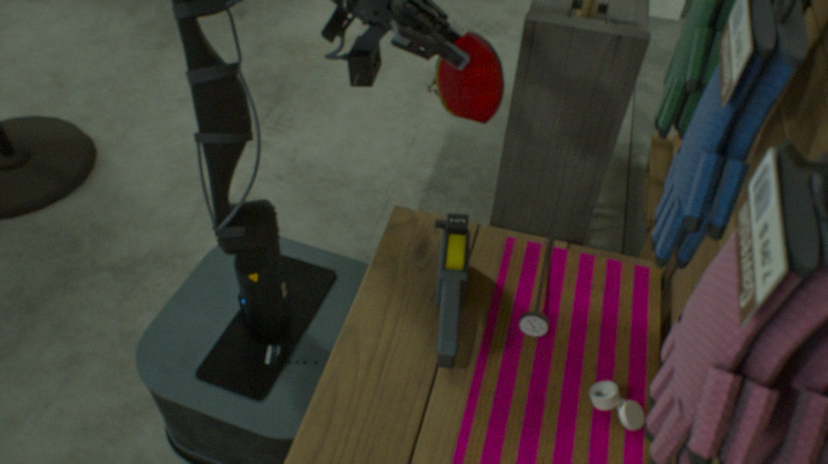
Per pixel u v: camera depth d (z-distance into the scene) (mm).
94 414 1568
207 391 1289
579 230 1351
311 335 1389
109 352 1686
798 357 383
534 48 1094
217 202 1134
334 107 2445
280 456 1295
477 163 2258
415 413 902
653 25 2966
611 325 1013
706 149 512
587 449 872
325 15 2909
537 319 966
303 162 2225
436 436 880
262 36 2767
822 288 312
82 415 1565
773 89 453
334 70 2614
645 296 1055
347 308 1441
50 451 1501
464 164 2251
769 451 423
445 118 2426
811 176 354
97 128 2305
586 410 911
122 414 1570
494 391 926
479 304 1036
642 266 1099
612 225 2077
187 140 2280
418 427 889
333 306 1443
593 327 1009
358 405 907
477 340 989
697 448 374
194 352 1348
